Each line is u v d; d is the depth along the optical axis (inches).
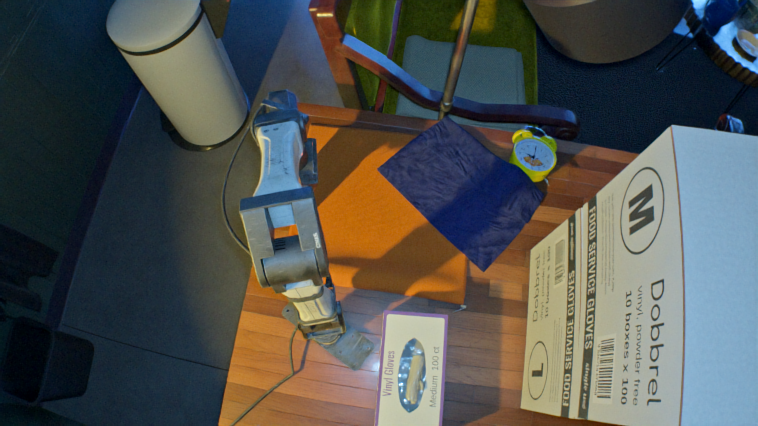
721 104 80.54
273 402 34.01
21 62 49.48
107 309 65.29
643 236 20.33
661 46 85.50
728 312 15.38
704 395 14.39
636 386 18.13
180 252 69.00
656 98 80.39
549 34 29.91
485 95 58.68
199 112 66.21
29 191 55.07
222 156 75.22
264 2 88.30
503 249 38.77
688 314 15.71
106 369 61.82
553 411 27.34
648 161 20.84
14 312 53.36
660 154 19.72
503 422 33.55
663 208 18.85
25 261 48.35
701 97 80.96
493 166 40.79
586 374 23.60
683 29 88.42
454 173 41.24
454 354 35.57
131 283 66.96
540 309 33.83
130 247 69.13
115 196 72.38
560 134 49.55
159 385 61.37
